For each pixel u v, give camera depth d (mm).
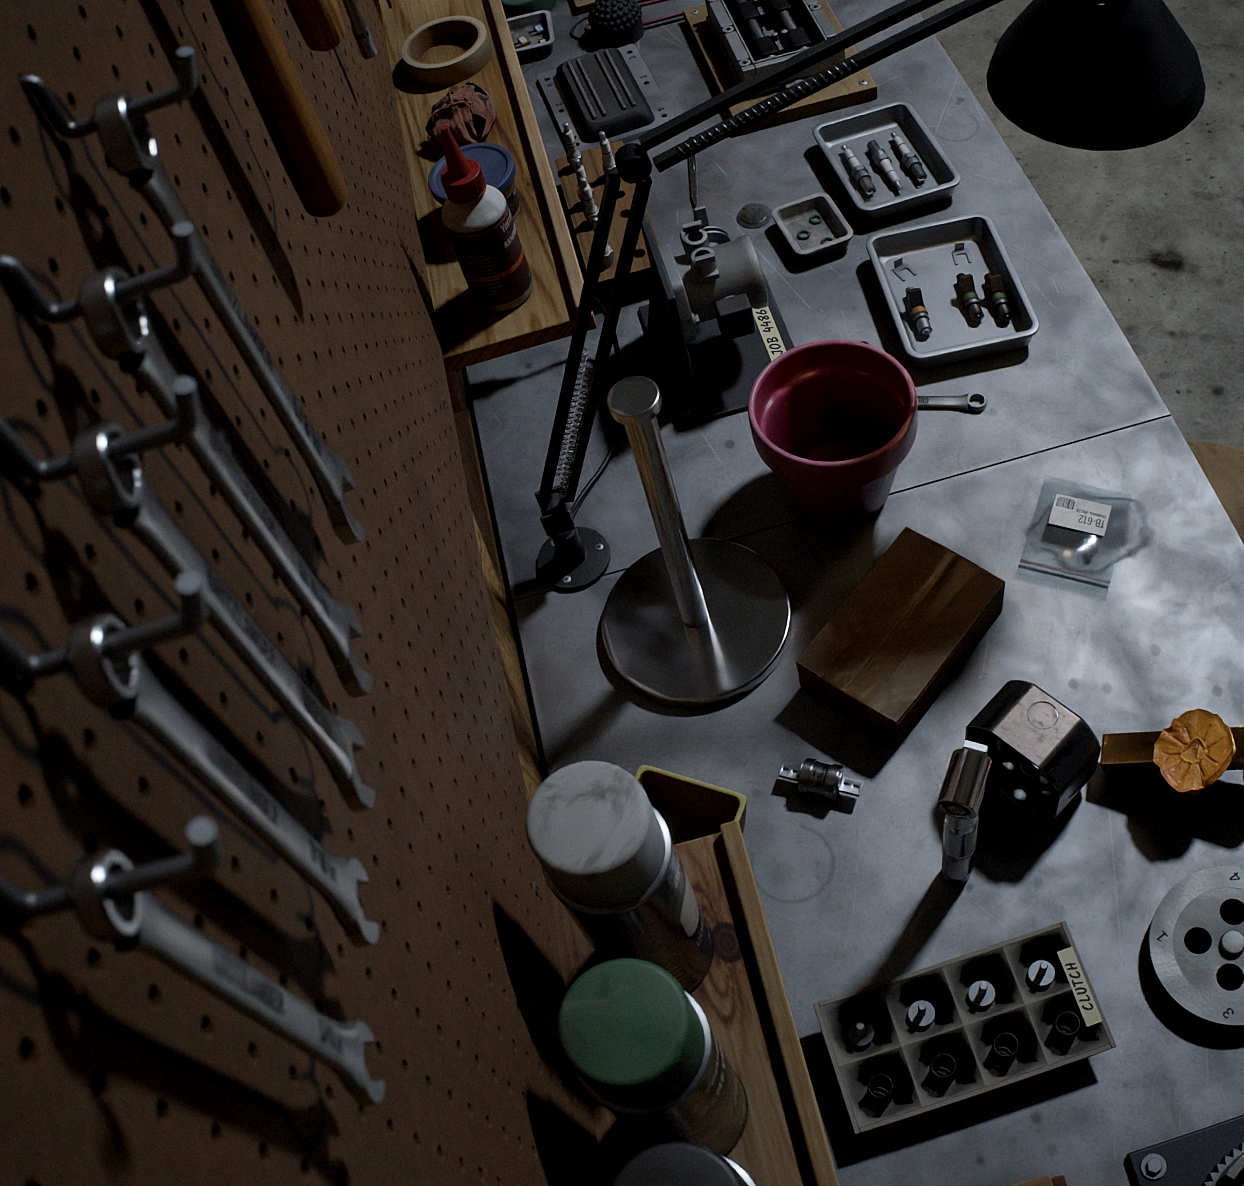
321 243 712
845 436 1257
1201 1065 922
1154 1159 883
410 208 1165
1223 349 2338
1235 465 1500
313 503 543
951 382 1291
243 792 312
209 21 582
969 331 1315
